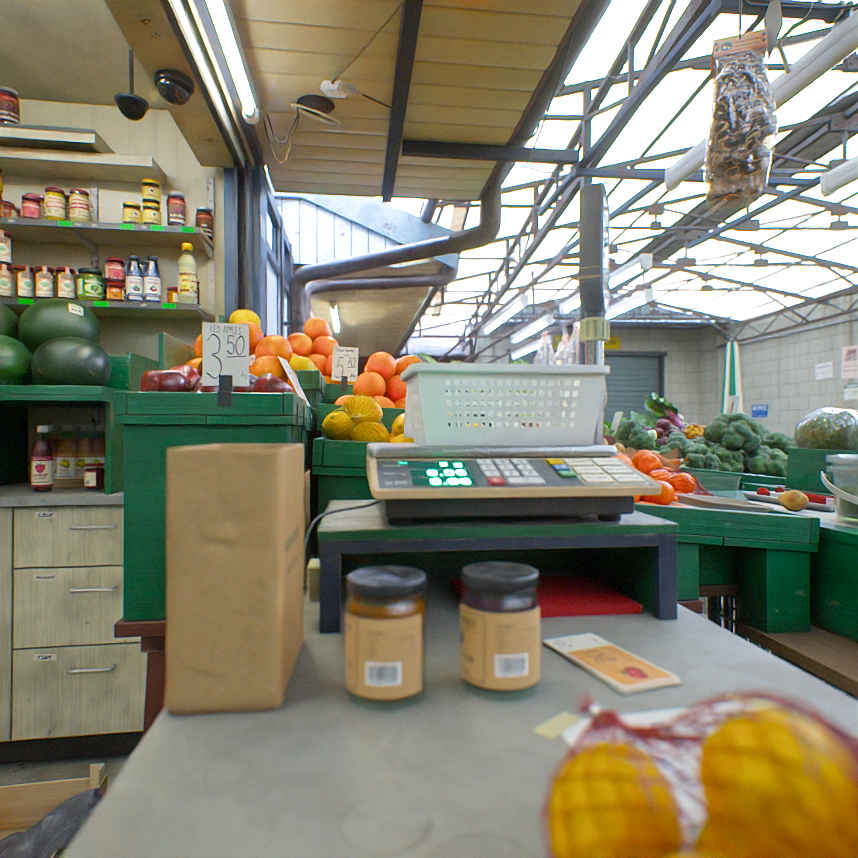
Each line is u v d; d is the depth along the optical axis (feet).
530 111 7.666
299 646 2.063
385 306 18.694
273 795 1.281
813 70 5.558
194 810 1.235
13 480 7.858
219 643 1.644
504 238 18.591
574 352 14.469
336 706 1.684
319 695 1.753
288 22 5.774
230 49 5.686
